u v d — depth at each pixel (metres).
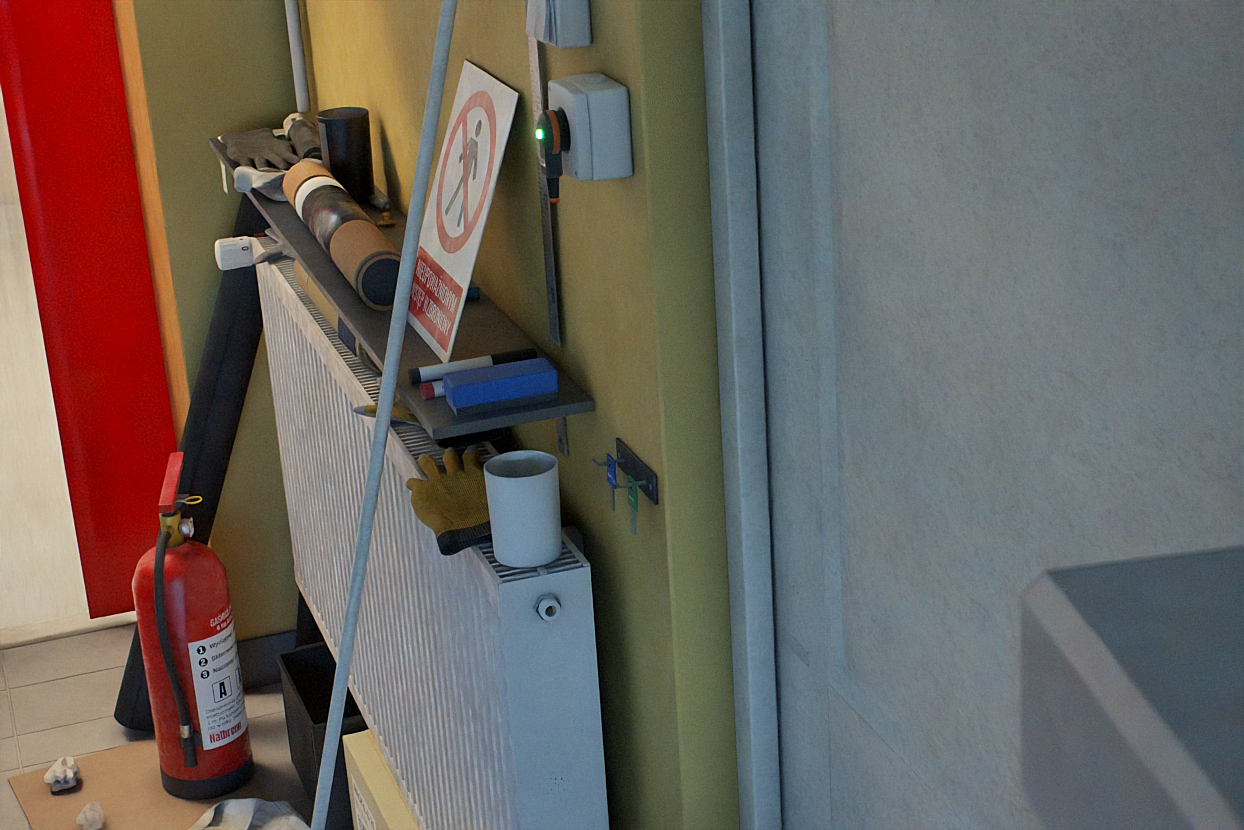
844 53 1.653
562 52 2.046
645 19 1.824
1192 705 0.412
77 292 3.870
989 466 1.539
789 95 1.765
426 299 2.372
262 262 3.202
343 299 2.518
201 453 3.546
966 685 1.642
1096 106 1.313
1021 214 1.428
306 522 3.325
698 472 1.986
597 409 2.146
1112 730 0.421
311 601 3.426
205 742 3.430
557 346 2.248
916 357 1.625
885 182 1.623
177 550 3.364
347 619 2.309
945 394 1.588
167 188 3.488
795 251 1.812
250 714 3.732
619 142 1.885
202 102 3.461
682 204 1.892
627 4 1.839
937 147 1.529
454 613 2.340
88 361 3.918
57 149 3.776
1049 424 1.442
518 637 2.138
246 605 3.774
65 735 3.702
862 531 1.785
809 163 1.750
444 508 2.275
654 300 1.915
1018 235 1.437
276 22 3.459
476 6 2.321
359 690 3.112
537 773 2.198
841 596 1.873
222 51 3.445
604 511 2.187
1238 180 1.184
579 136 1.871
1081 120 1.333
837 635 1.891
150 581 3.343
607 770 2.357
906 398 1.655
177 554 3.363
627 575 2.147
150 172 3.569
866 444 1.745
